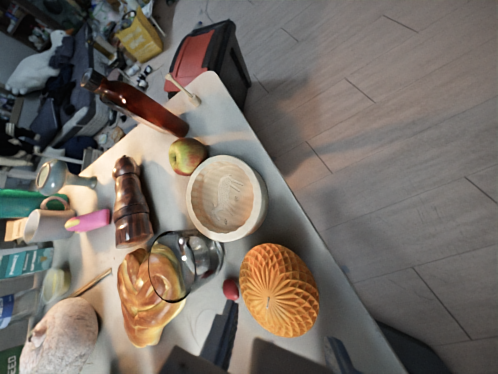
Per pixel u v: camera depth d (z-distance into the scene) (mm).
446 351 548
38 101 2741
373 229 706
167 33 1963
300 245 244
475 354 523
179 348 96
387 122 782
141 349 314
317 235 238
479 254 569
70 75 2336
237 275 272
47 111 2002
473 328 537
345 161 817
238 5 1506
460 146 656
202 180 328
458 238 598
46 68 2601
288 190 271
